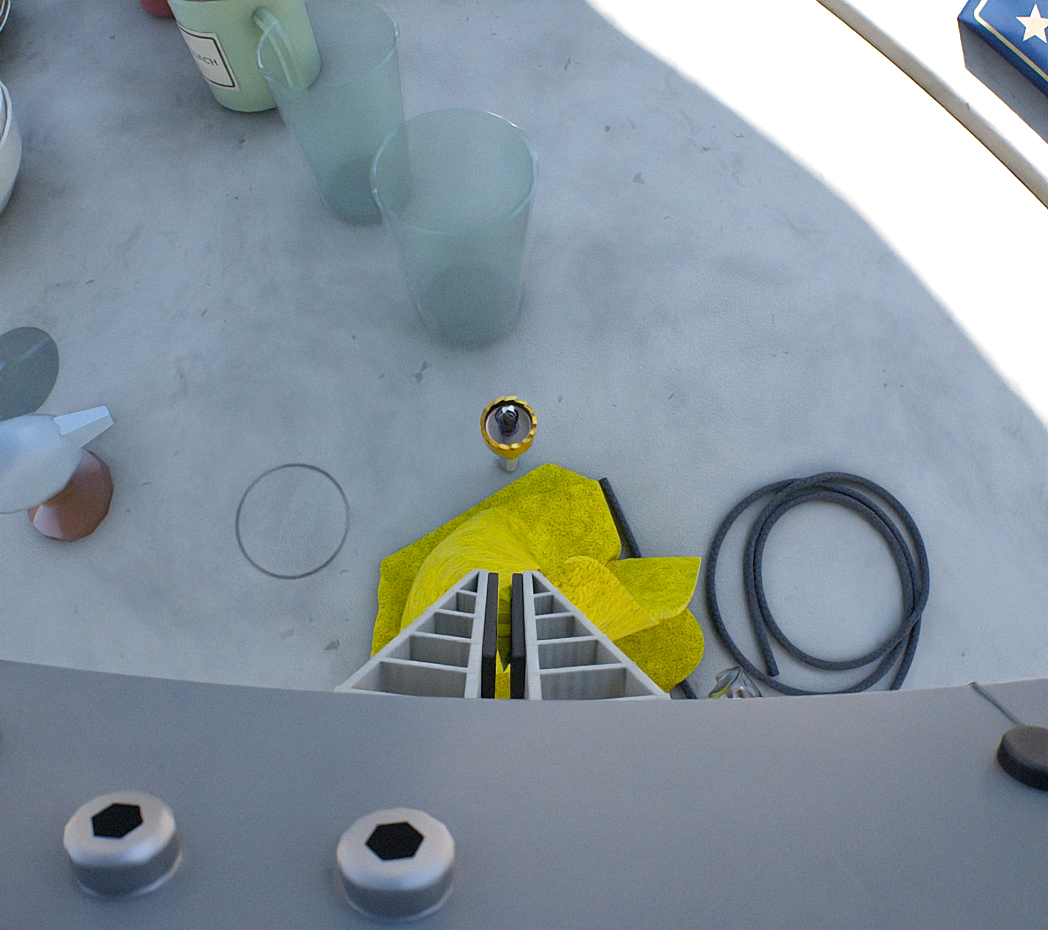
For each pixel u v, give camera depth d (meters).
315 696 0.050
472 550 0.216
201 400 0.379
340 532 0.360
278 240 0.408
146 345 0.388
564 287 0.402
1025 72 0.469
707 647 0.348
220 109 0.438
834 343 0.397
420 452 0.373
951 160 0.442
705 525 0.365
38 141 0.432
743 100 0.448
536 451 0.375
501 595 0.128
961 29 0.485
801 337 0.397
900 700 0.051
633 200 0.420
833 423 0.383
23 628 0.340
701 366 0.390
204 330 0.391
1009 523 0.369
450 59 0.452
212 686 0.050
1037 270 0.419
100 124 0.435
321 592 0.352
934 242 0.421
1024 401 0.391
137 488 0.364
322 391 0.381
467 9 0.467
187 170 0.423
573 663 0.104
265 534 0.359
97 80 0.448
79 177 0.422
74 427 0.315
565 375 0.387
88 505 0.350
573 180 0.423
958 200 0.432
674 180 0.426
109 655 0.339
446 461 0.372
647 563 0.341
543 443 0.376
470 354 0.389
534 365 0.388
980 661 0.347
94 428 0.324
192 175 0.422
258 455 0.371
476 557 0.198
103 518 0.358
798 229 0.418
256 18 0.359
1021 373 0.396
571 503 0.346
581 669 0.094
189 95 0.442
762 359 0.393
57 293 0.397
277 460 0.370
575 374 0.387
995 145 0.466
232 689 0.050
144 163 0.425
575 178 0.424
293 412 0.378
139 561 0.353
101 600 0.347
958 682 0.344
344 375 0.384
